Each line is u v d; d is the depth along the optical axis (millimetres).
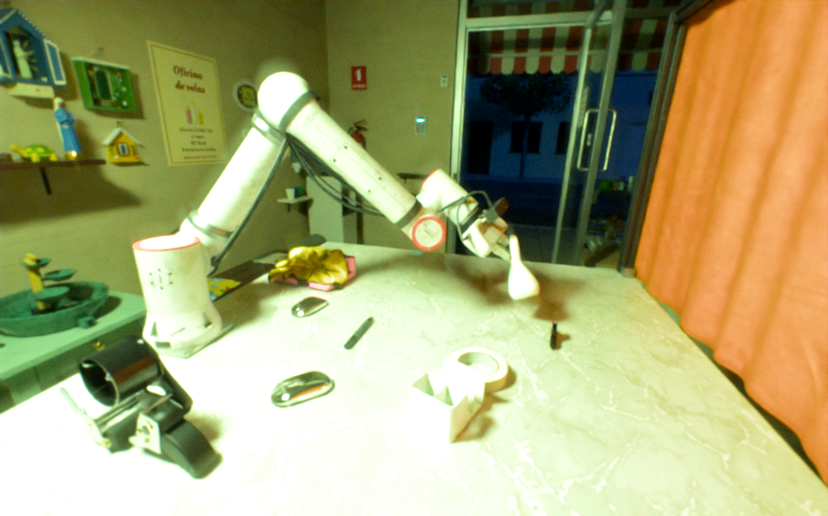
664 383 692
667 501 461
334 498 453
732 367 735
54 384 1508
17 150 1234
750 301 699
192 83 1978
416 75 3119
